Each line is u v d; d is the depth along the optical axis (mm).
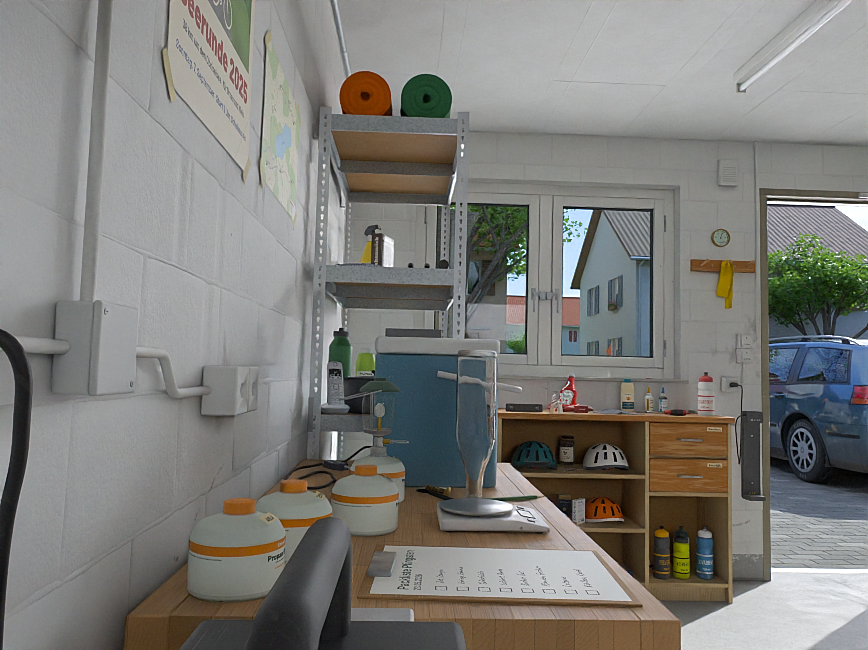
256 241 1333
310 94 1983
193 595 748
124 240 721
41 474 566
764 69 2612
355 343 3464
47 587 583
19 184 524
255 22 1280
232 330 1171
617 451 3204
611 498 3451
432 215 3611
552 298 3608
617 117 3335
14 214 515
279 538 775
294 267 1791
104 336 583
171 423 881
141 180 759
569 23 2449
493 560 912
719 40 2546
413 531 1081
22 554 542
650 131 3515
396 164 2477
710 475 3146
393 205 3524
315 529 307
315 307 1990
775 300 27122
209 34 984
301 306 1917
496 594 774
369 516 1040
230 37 1097
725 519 3163
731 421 3156
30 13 534
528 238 3643
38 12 545
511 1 2313
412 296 2445
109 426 695
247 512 780
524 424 3458
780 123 3359
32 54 538
